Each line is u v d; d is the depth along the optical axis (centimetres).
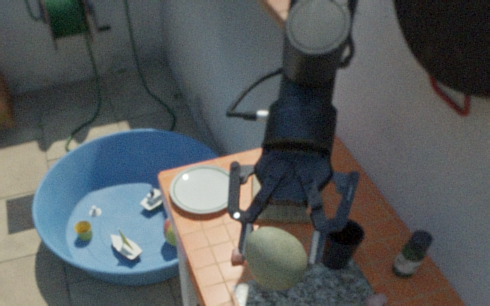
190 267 91.0
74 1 239.2
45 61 270.2
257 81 49.0
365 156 99.8
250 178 102.3
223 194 98.6
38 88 282.9
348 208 43.8
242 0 142.7
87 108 267.5
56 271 199.5
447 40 60.6
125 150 219.8
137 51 281.3
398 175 90.2
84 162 214.4
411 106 80.9
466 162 71.9
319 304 82.3
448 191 77.7
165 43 277.3
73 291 192.9
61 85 283.5
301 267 43.2
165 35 271.0
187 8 207.6
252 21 139.6
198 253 90.9
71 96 275.8
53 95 277.6
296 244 42.9
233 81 172.8
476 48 56.8
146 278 180.0
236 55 161.9
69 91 279.0
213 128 219.9
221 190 99.4
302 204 46.0
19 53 261.9
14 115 268.0
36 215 186.6
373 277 85.2
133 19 264.4
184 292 139.1
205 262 89.5
